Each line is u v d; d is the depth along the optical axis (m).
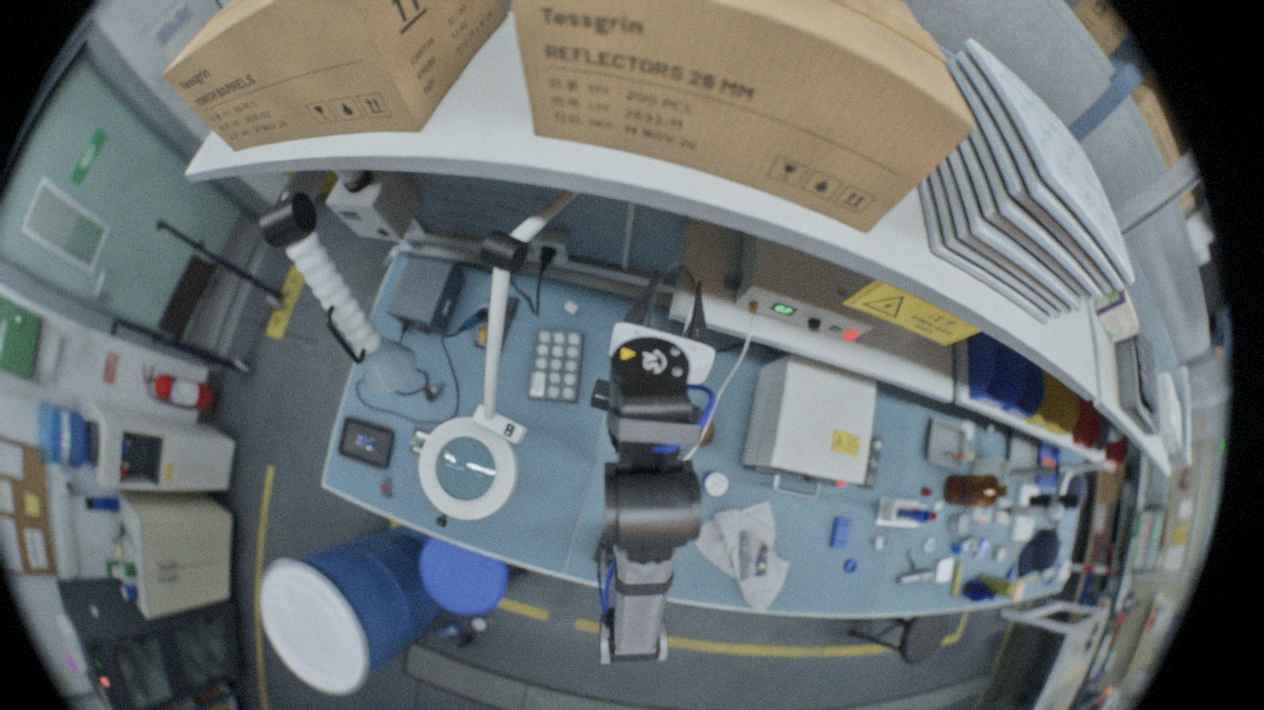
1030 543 0.760
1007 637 1.304
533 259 0.895
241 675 1.274
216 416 1.642
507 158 0.246
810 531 0.830
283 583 0.804
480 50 0.278
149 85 0.504
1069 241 0.129
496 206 0.729
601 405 0.444
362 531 1.546
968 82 0.154
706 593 0.803
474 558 1.084
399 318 0.855
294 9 0.116
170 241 1.161
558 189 0.635
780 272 0.502
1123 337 0.194
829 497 0.846
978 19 0.147
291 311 1.772
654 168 0.243
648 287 0.467
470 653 1.437
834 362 0.565
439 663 1.417
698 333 0.416
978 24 0.154
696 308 0.450
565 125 0.233
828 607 0.785
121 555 0.711
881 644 1.197
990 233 0.175
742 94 0.168
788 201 0.240
